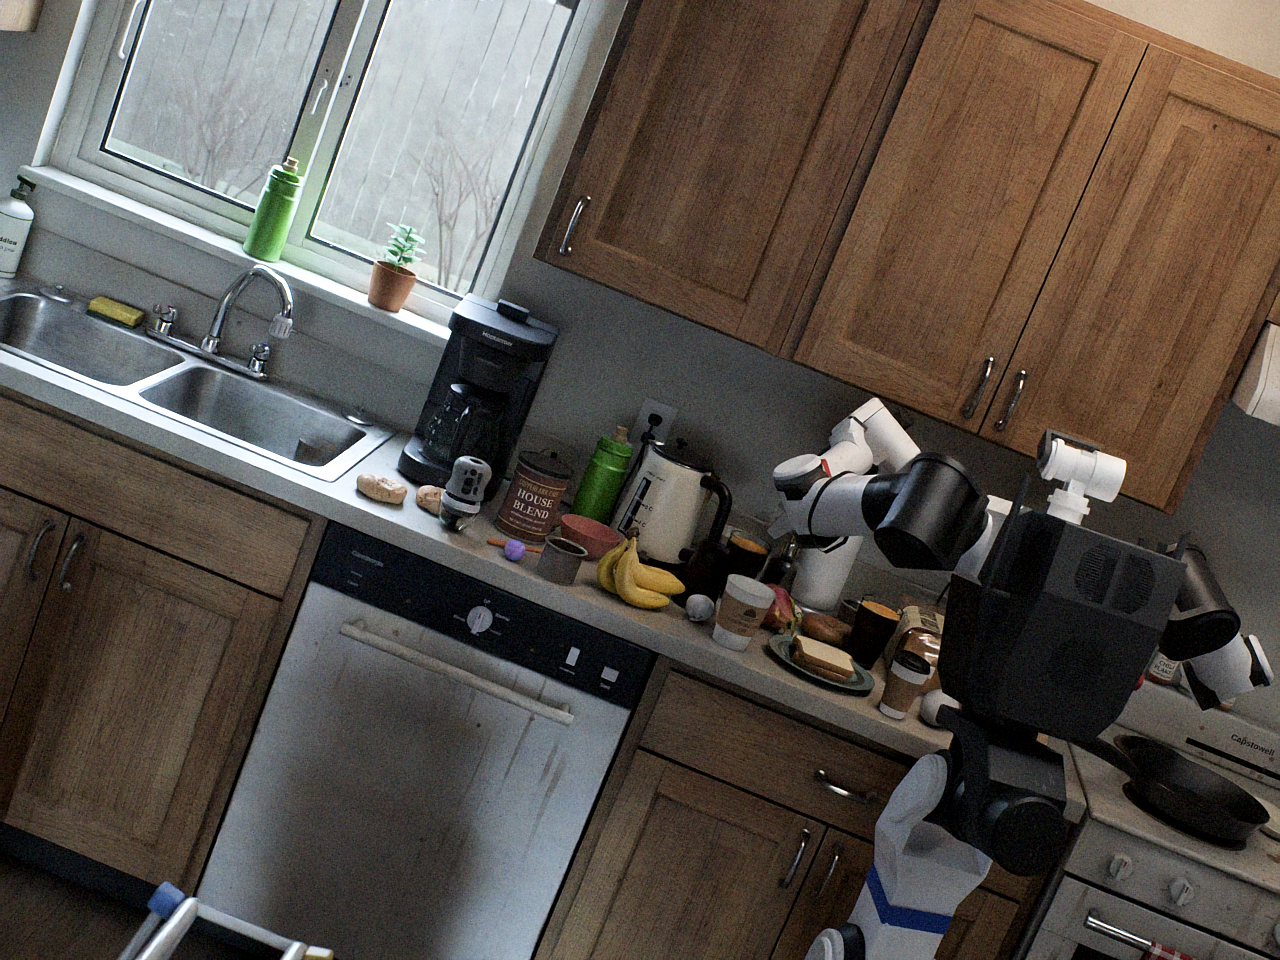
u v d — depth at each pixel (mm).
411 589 3369
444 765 3431
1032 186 3404
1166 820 3380
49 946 3426
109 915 3591
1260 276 3389
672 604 3485
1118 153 3372
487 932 3485
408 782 3444
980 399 3480
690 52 3413
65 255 3925
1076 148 3378
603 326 3863
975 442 3833
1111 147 3371
